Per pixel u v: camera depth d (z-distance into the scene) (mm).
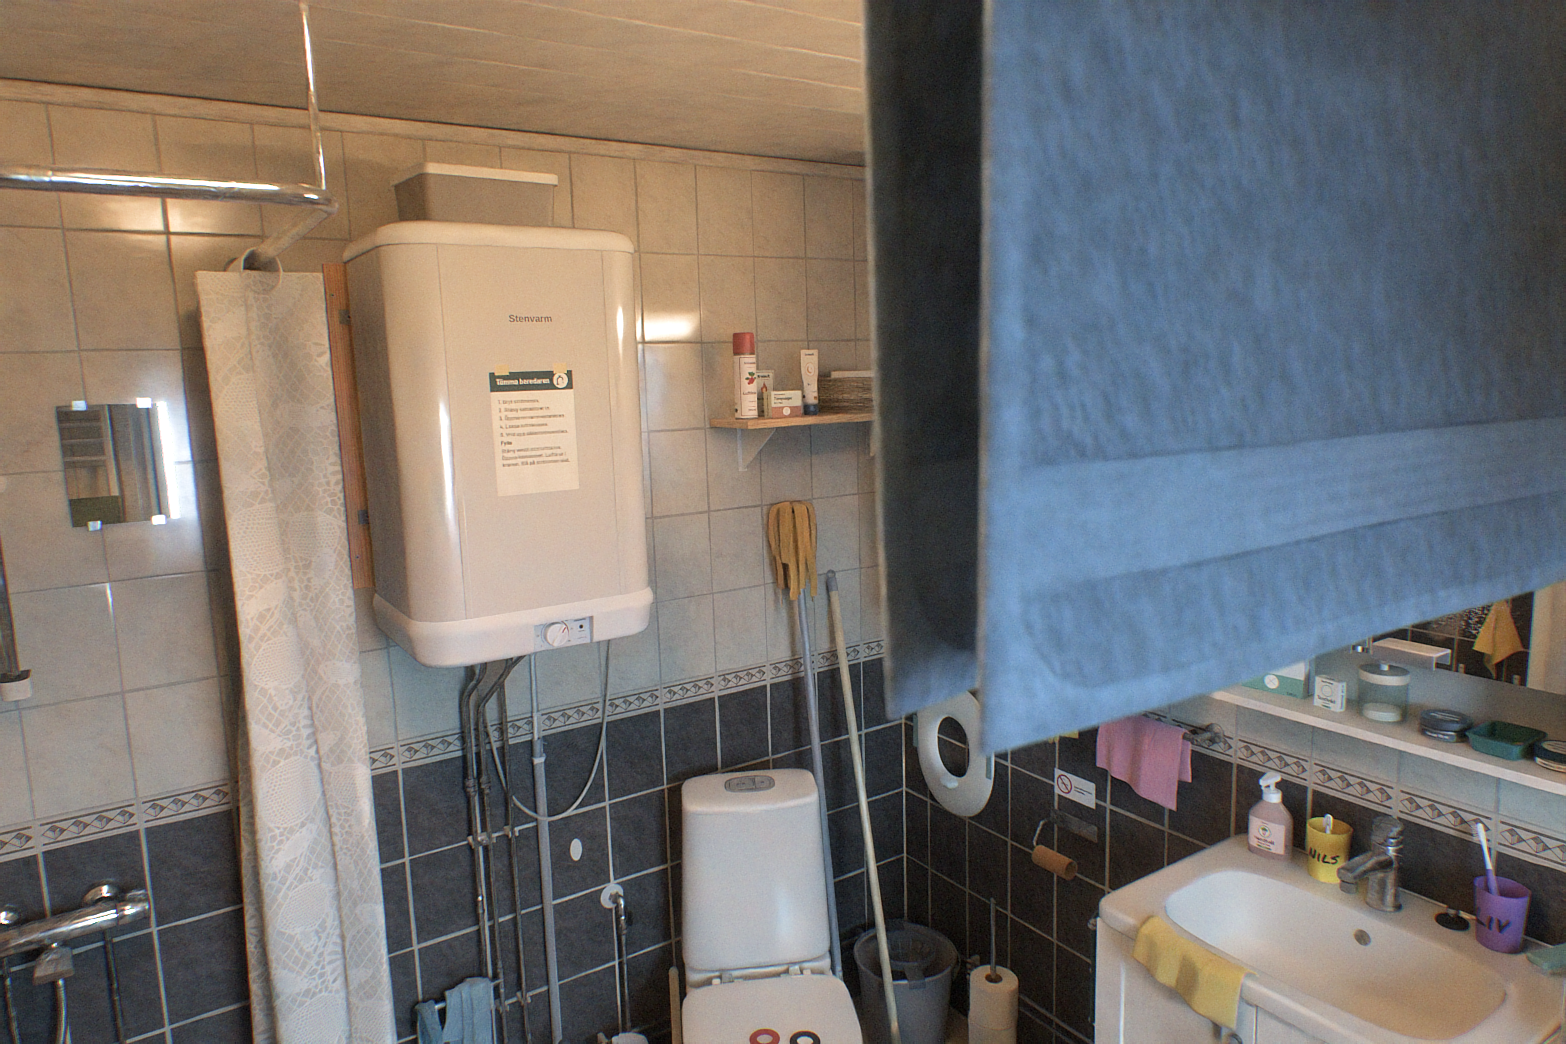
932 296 325
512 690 2258
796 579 2545
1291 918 1820
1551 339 455
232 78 1699
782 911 2354
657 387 2374
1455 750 1574
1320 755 1892
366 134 1972
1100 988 1807
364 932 1861
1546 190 437
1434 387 404
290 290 1688
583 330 1804
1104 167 284
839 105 1996
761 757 2654
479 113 1976
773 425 2349
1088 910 2409
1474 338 418
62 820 1818
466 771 2220
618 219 2275
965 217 330
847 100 1960
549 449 1790
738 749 2611
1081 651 300
